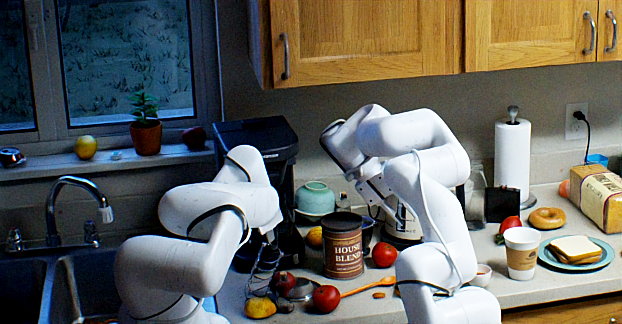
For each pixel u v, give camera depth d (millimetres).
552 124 3066
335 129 2383
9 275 2576
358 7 2451
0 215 2648
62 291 2583
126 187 2750
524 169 2909
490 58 2583
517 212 2807
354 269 2509
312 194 2763
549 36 2621
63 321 2509
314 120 2852
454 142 2066
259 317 2313
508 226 2684
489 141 3022
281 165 2513
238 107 2780
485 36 2563
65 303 2595
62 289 2586
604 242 2669
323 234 2498
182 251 1588
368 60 2494
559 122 3071
